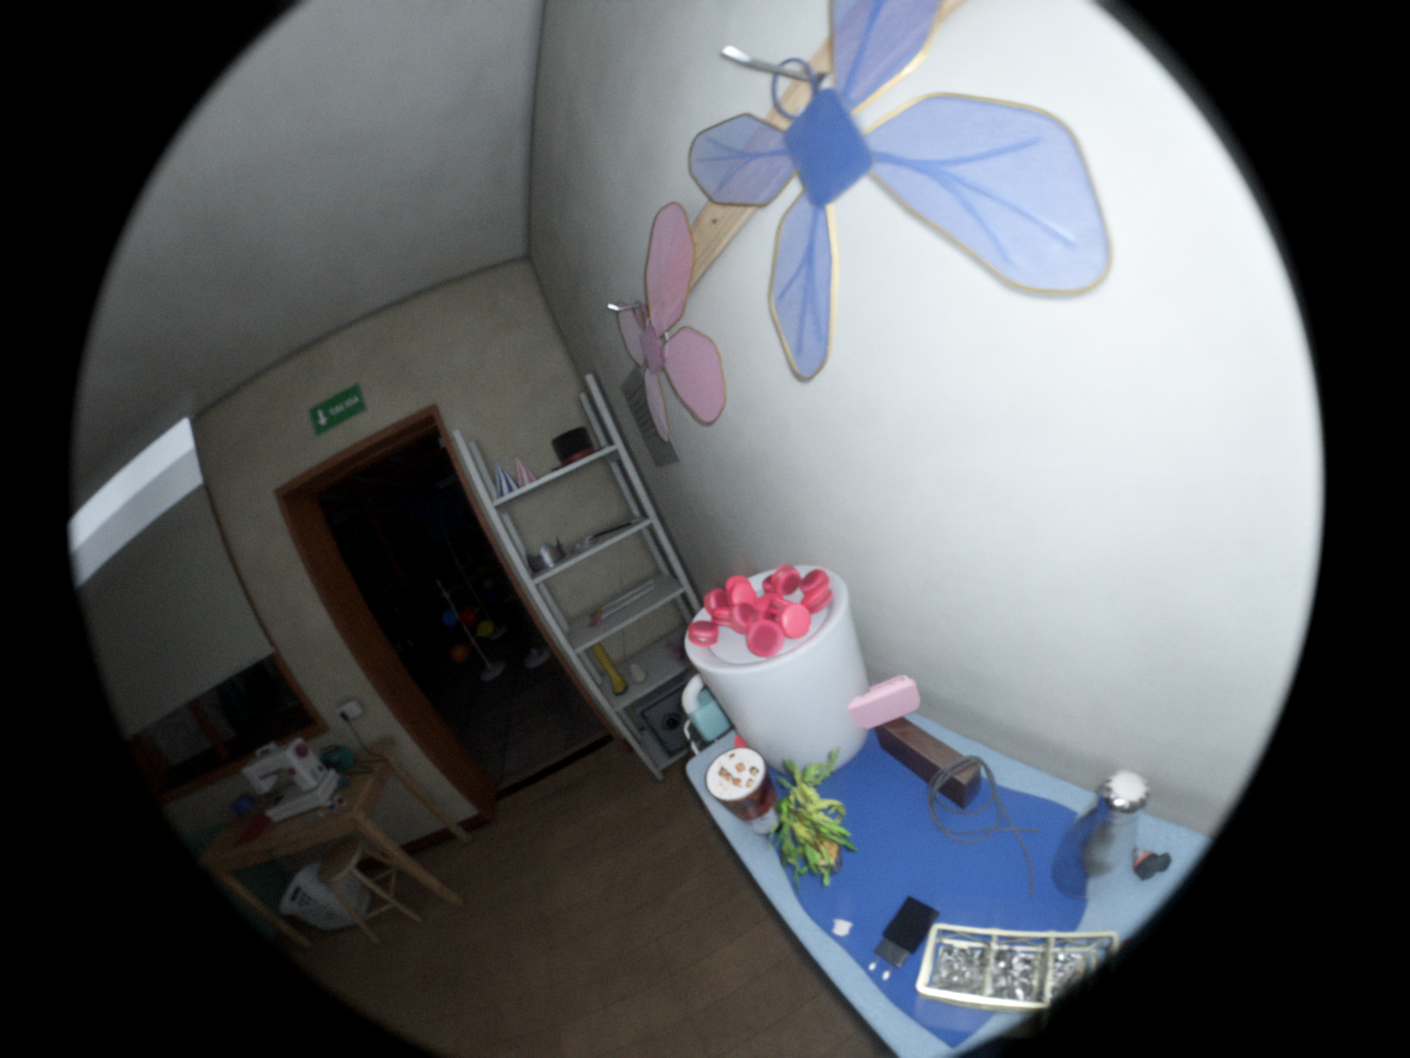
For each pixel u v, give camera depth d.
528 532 1.615
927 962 0.135
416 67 0.456
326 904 0.635
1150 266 0.120
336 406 1.245
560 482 1.681
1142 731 0.192
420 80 0.498
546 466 1.657
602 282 0.955
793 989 0.465
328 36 0.245
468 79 0.574
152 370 0.526
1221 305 0.086
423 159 0.755
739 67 0.287
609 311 1.009
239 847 0.481
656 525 1.510
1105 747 0.235
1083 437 0.215
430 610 5.736
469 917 0.831
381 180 0.728
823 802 0.300
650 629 1.834
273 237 0.611
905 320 0.325
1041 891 0.164
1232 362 0.091
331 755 1.017
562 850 1.176
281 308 0.876
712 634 0.484
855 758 0.478
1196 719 0.136
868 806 0.388
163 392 0.632
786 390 0.540
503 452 1.578
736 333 0.576
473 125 0.738
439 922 0.789
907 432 0.387
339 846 0.836
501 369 1.574
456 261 1.350
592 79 0.500
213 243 0.449
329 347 1.219
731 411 0.702
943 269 0.263
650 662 1.675
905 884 0.259
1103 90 0.080
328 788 0.857
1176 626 0.162
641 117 0.468
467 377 1.509
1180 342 0.121
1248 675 0.093
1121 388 0.173
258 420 1.064
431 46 0.423
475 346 1.522
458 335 1.487
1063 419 0.227
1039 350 0.223
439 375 1.455
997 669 0.376
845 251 0.340
